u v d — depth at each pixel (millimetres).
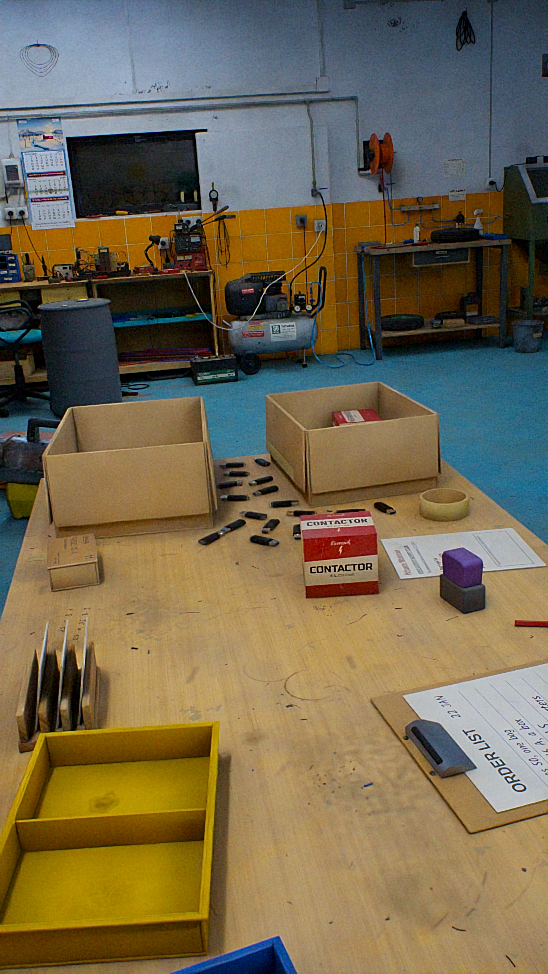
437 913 676
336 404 1807
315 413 1803
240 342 6818
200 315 6783
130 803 816
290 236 7117
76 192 6963
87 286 6680
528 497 3901
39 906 704
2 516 4116
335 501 1545
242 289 6720
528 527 3575
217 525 1488
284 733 911
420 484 1573
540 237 6933
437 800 798
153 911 691
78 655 1095
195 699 983
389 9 6813
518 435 4819
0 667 1080
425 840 751
